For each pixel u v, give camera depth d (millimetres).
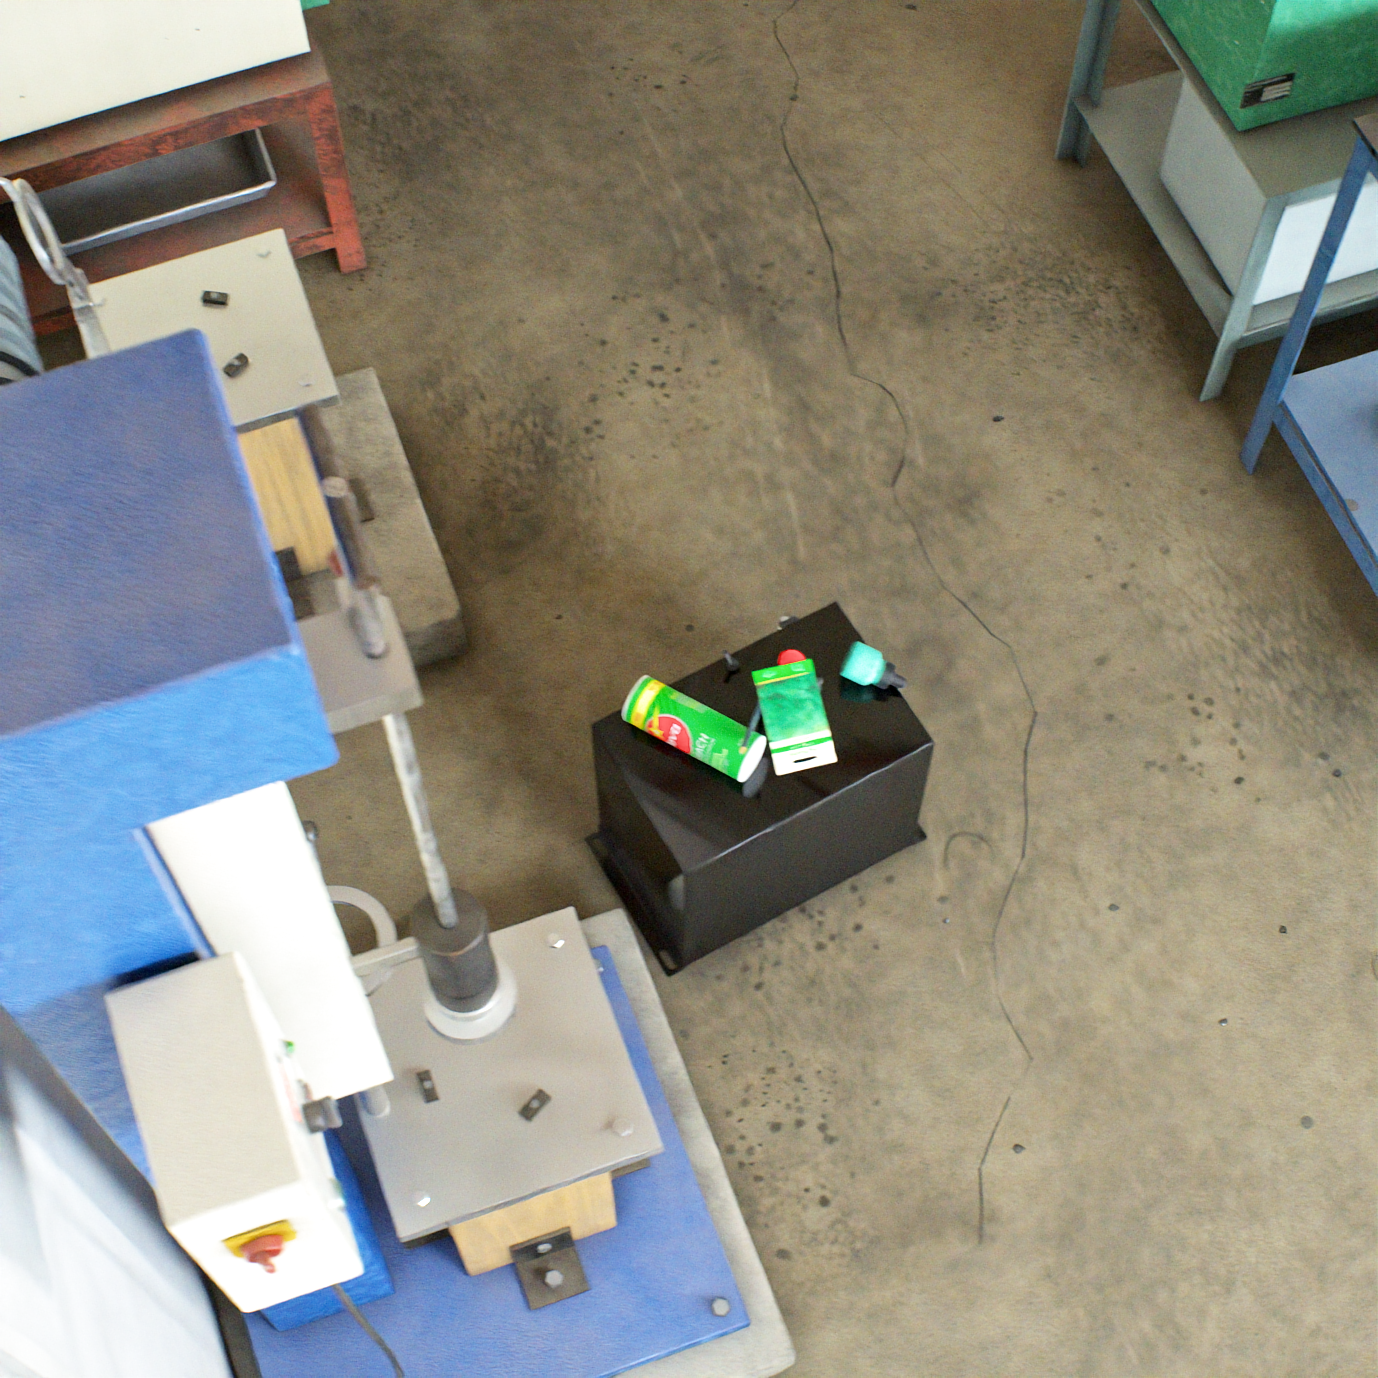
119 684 1258
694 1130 2890
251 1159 1579
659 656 3324
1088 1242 2892
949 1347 2825
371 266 3687
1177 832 3182
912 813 3058
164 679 1260
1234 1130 2965
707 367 3583
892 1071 3010
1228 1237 2893
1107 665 3316
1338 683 3301
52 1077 2197
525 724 3268
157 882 1546
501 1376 2702
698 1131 2889
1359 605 3367
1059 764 3236
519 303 3648
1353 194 2883
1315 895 3133
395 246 3708
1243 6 2998
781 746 2853
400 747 1679
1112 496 3463
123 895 1543
